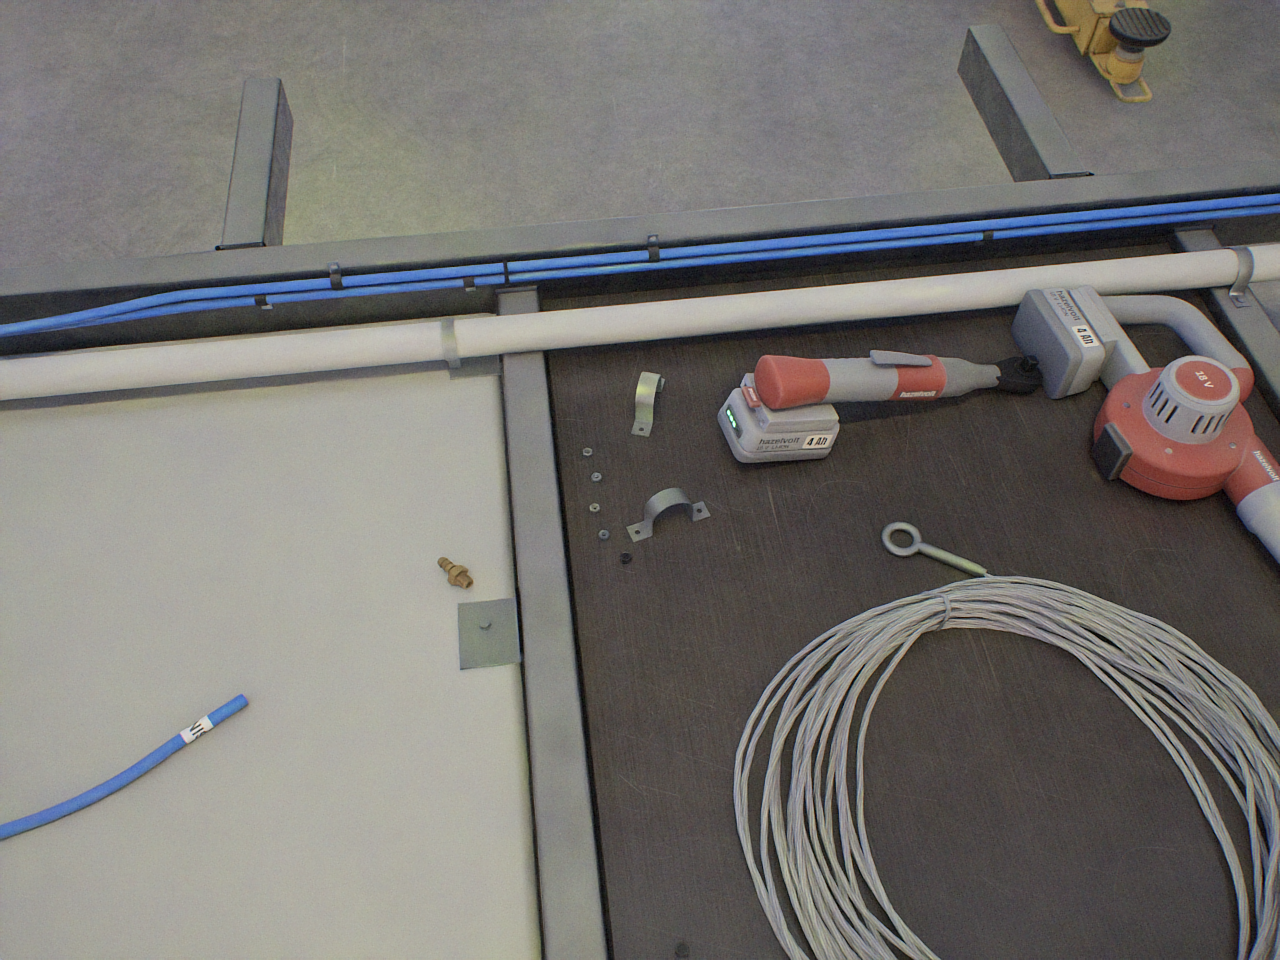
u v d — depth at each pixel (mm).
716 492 1166
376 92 2395
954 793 970
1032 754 991
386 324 1323
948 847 941
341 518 1154
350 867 938
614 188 2201
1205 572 1105
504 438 1228
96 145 2284
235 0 2613
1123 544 1126
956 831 950
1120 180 1353
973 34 1547
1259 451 1115
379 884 930
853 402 1240
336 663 1053
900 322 1315
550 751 976
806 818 956
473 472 1190
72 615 1085
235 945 901
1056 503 1156
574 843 928
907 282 1271
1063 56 2470
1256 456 1111
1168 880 925
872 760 988
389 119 2337
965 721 1010
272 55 2478
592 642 1059
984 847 941
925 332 1305
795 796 942
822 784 975
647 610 1080
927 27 2541
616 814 959
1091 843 944
